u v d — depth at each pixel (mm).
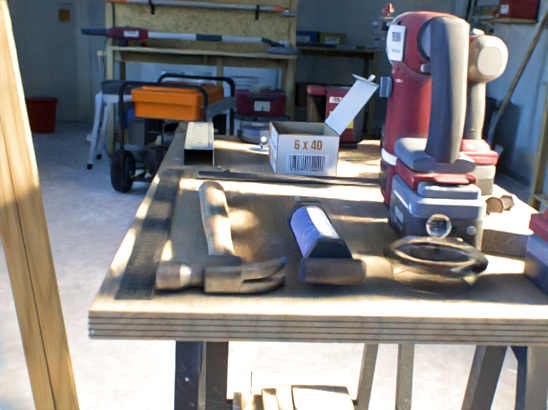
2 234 1431
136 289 562
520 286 619
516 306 573
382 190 842
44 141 5334
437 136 688
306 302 558
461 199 673
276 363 2040
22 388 1833
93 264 2768
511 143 4898
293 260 656
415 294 587
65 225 3256
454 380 1995
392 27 814
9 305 2343
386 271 639
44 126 5664
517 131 4802
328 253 584
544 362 726
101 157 4771
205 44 4705
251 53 4530
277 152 1014
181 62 4726
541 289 605
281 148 1012
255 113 4441
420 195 681
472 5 5782
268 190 925
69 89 6280
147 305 536
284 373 1984
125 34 4477
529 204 3409
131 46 4628
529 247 630
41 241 1441
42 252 1448
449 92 678
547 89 3254
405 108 786
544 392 729
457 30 687
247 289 562
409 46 744
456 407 1852
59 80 6251
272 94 4425
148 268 611
